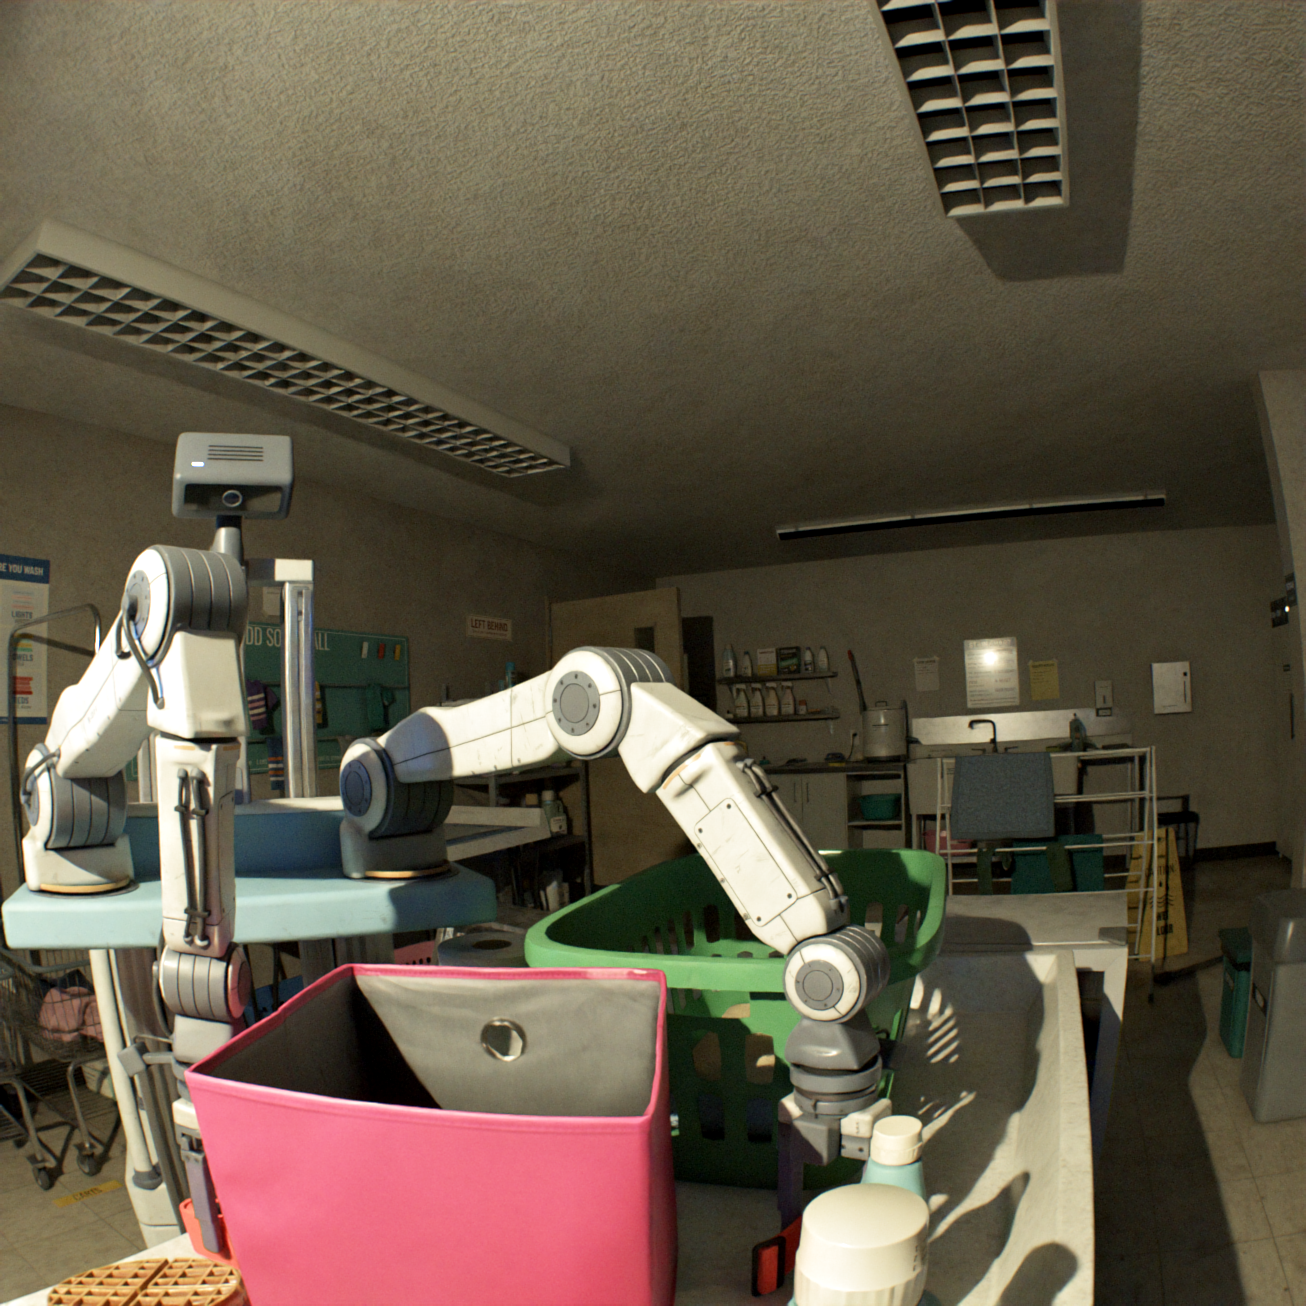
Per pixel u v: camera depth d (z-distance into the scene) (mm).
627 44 1197
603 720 682
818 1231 304
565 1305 371
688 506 4727
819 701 6541
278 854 938
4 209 1267
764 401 3101
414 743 844
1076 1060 762
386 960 1178
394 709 4178
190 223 1564
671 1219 574
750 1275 575
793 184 1669
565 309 2288
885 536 5685
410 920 838
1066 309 2194
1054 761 5201
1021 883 3497
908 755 6221
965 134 1309
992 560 5990
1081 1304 367
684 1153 751
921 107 1250
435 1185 385
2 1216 1349
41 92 965
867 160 1556
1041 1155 626
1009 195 1548
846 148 1516
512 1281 378
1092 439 3436
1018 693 5869
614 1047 650
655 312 2335
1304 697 2350
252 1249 388
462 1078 653
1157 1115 1935
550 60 1230
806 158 1563
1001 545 5962
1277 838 4767
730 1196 718
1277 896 1951
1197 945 3404
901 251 1952
